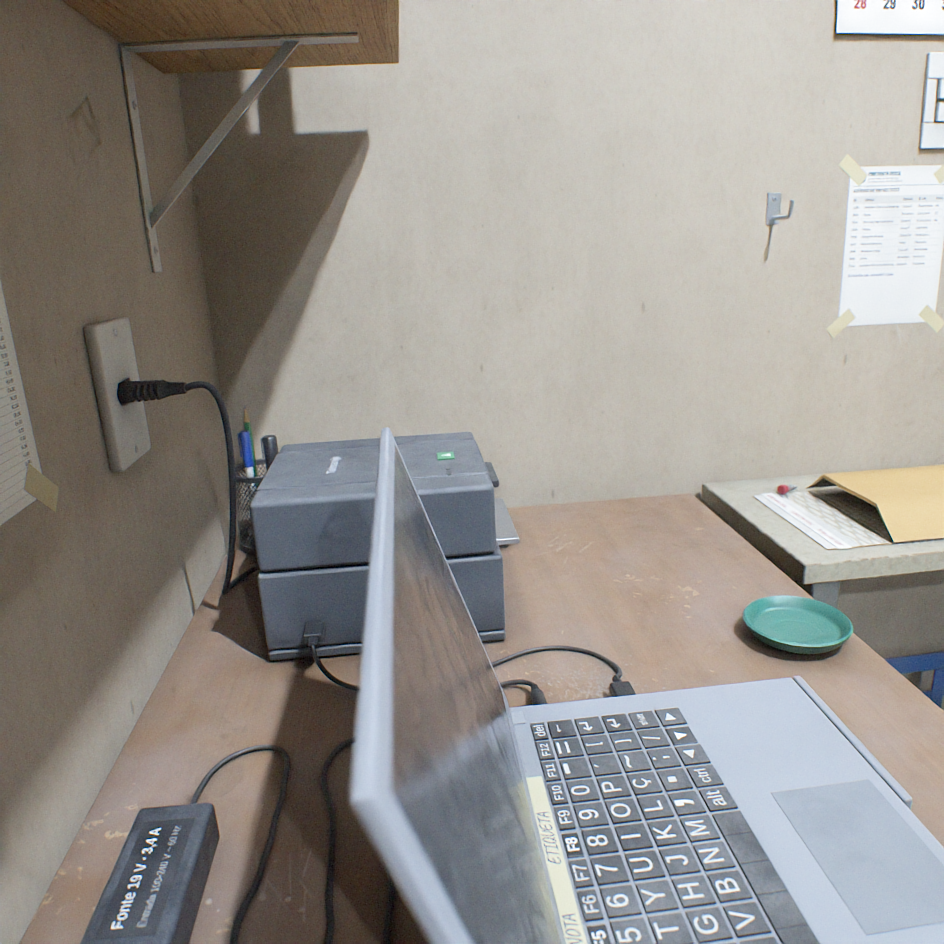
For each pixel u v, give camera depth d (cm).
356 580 62.7
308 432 98.7
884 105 93.7
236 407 96.8
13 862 40.5
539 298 96.6
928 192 97.5
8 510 43.3
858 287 100.3
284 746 53.3
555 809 43.5
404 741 19.7
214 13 59.8
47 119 51.5
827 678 58.0
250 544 87.3
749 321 100.3
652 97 90.9
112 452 58.4
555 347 98.7
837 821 41.4
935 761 48.1
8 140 45.9
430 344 97.0
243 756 52.4
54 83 52.9
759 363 102.1
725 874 38.2
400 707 20.8
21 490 44.9
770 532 86.6
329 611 63.3
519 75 88.7
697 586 74.4
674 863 39.1
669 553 82.4
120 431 59.0
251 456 85.2
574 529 90.6
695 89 91.1
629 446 103.7
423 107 88.7
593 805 43.6
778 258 98.2
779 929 34.9
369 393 98.0
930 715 52.7
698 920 35.7
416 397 98.8
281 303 93.6
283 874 42.1
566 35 87.9
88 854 44.0
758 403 103.8
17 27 47.7
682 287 98.0
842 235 98.1
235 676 62.5
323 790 48.3
